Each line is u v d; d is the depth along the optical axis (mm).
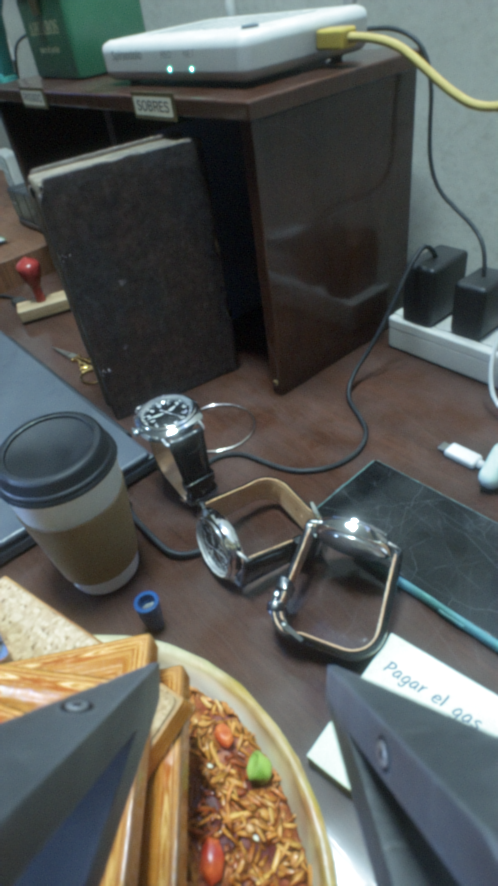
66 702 102
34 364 547
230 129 539
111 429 448
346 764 118
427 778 77
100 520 302
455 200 480
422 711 101
